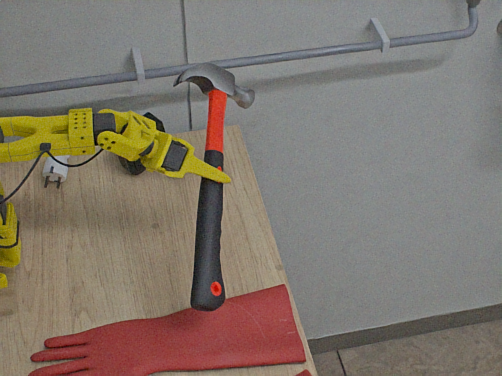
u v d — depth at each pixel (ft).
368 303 6.538
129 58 4.470
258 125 5.003
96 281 3.825
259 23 4.500
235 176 4.317
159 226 4.067
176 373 3.488
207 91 3.715
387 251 6.134
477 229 6.193
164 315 3.695
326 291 6.307
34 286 3.801
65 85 4.233
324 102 4.994
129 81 4.573
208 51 4.552
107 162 4.380
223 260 3.921
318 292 6.293
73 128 3.269
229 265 3.900
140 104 4.698
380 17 4.652
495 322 7.104
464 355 6.868
